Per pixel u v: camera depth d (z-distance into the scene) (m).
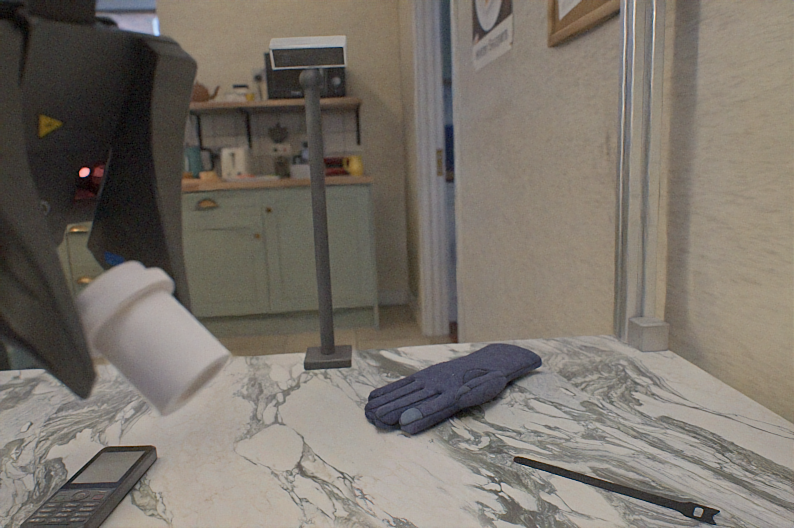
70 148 0.228
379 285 3.992
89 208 0.264
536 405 0.592
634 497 0.426
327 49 0.672
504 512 0.416
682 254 0.798
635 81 0.717
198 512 0.432
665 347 0.735
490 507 0.423
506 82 1.541
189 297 0.234
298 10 3.649
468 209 2.069
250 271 3.295
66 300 0.193
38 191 0.229
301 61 0.680
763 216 0.642
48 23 0.192
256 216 3.241
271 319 3.411
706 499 0.421
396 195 3.903
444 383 0.600
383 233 3.936
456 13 2.055
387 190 3.891
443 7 3.447
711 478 0.448
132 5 3.699
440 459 0.494
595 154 1.044
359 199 3.284
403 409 0.554
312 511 0.427
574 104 1.121
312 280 3.340
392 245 3.956
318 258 0.720
